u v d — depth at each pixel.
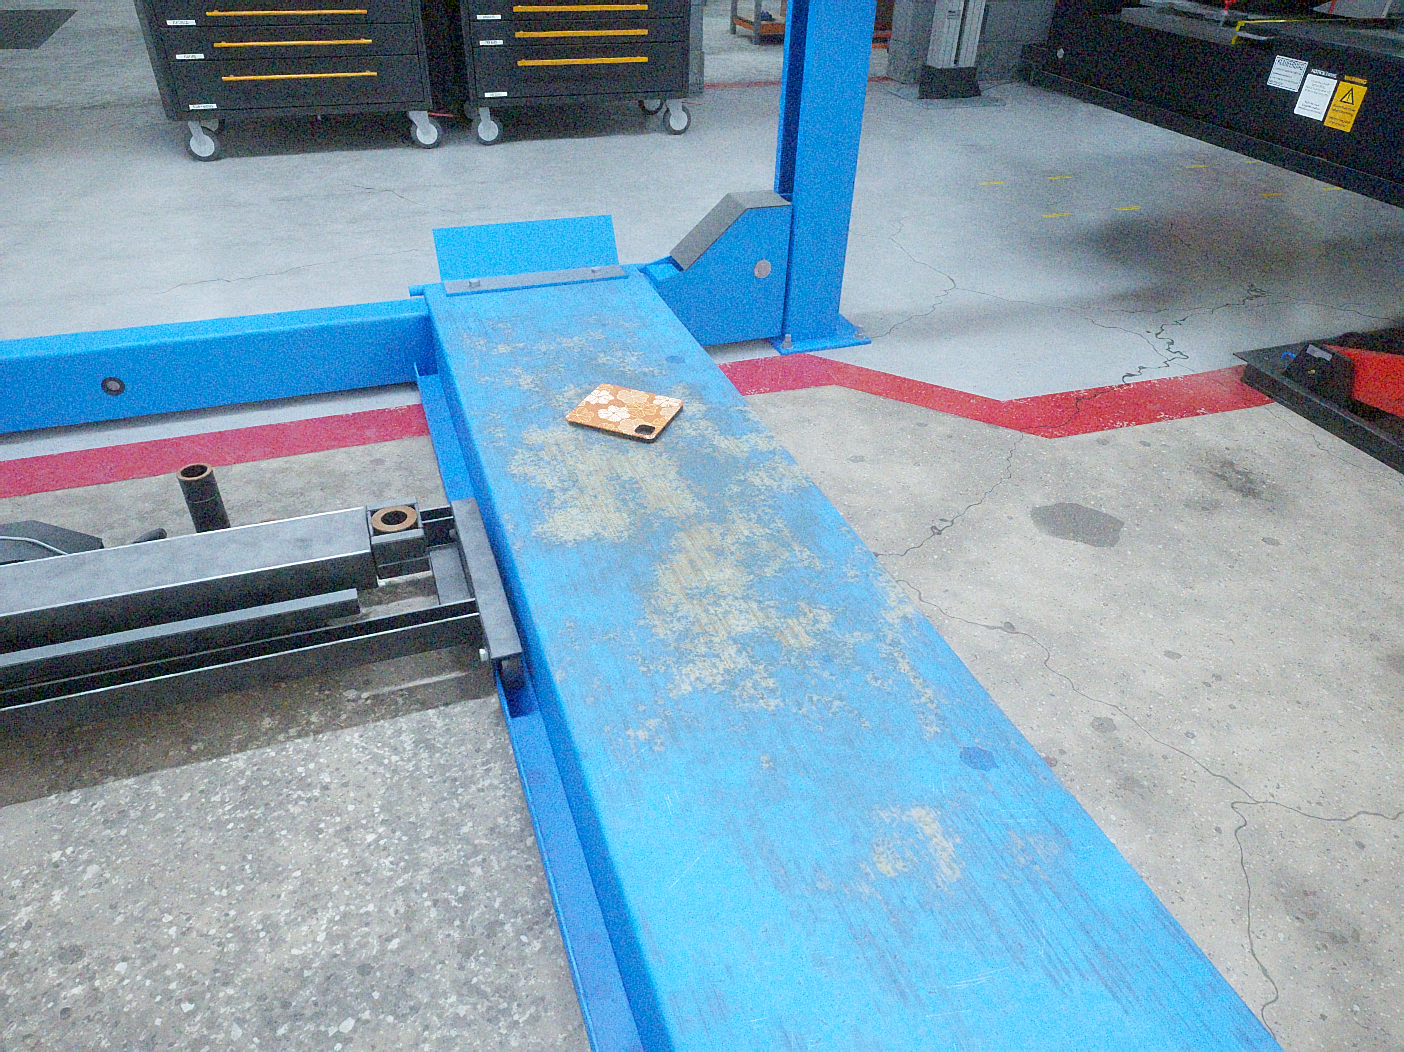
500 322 2.052
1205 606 1.667
